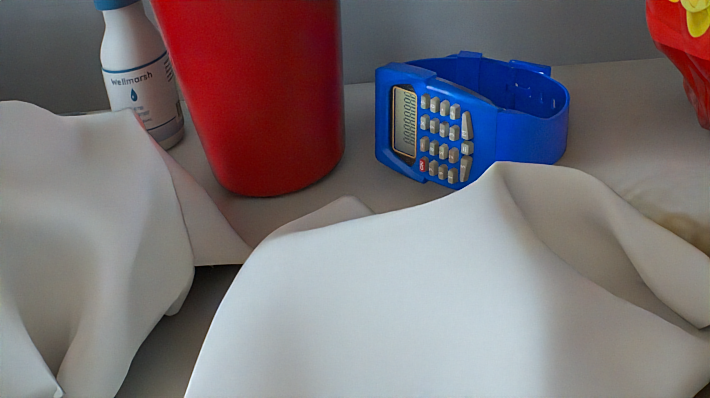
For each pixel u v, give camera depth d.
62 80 0.584
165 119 0.489
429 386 0.290
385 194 0.430
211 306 0.384
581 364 0.279
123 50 0.473
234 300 0.322
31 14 0.569
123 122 0.369
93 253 0.331
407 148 0.434
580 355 0.280
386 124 0.435
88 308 0.335
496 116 0.402
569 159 0.428
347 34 0.546
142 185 0.350
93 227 0.328
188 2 0.396
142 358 0.364
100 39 0.569
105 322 0.327
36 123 0.355
